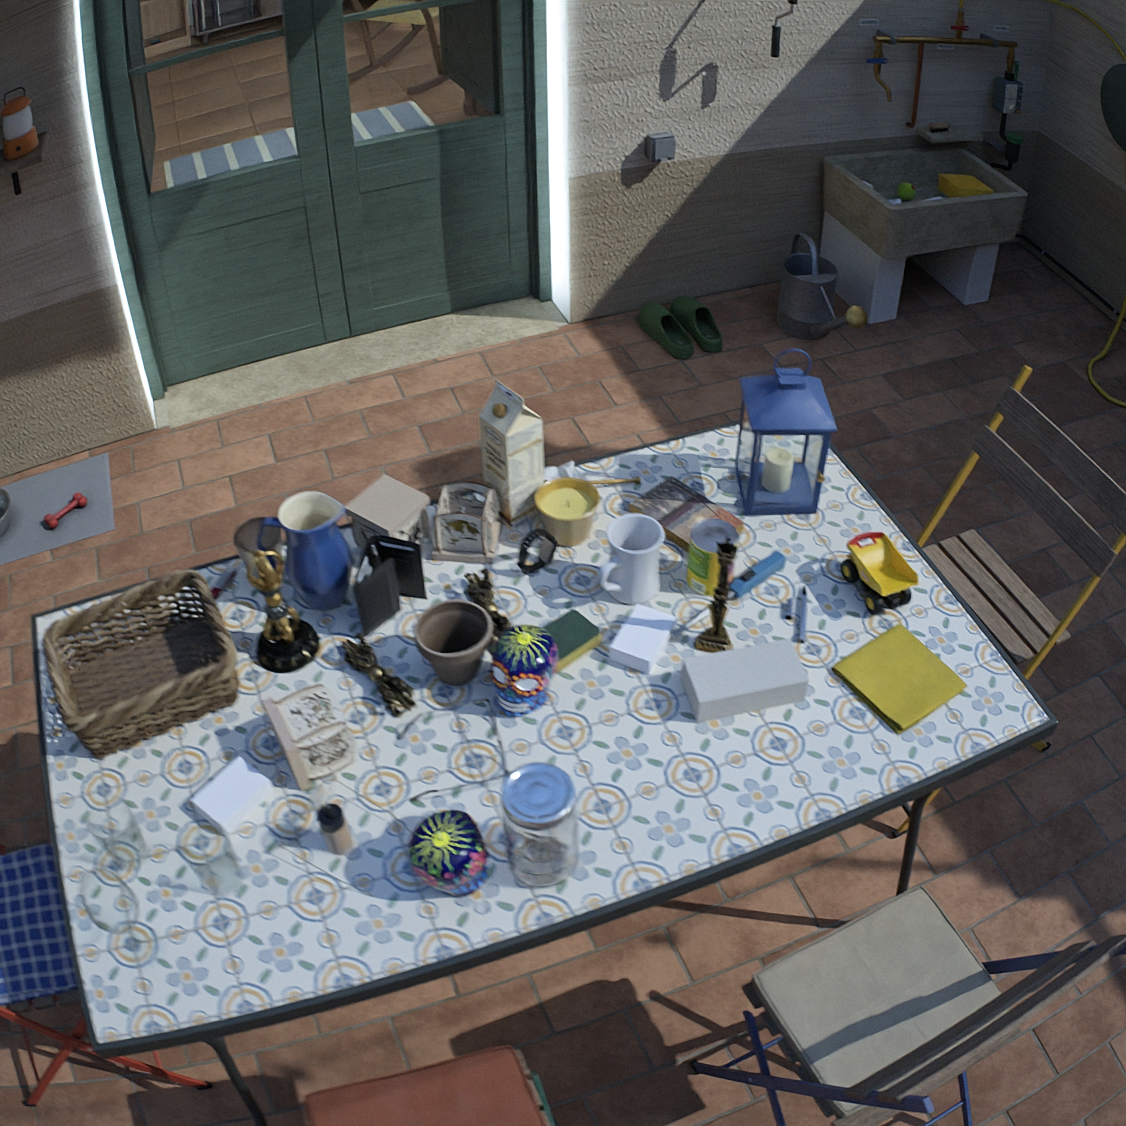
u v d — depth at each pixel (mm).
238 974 1326
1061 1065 1864
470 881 1393
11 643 2694
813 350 3599
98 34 2534
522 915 1405
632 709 1647
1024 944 2091
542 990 2070
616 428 3299
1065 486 3126
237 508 3064
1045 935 2101
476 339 3630
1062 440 1993
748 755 1585
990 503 3068
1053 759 2432
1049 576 2860
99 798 1515
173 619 1742
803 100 3412
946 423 3334
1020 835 2291
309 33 2857
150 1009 1275
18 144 2359
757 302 3806
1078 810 2325
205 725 1619
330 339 3620
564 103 3153
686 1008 2037
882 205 3343
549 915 1405
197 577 1691
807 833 1488
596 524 1928
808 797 1531
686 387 3444
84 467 3203
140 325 3238
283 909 1401
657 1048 1976
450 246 3562
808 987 1565
